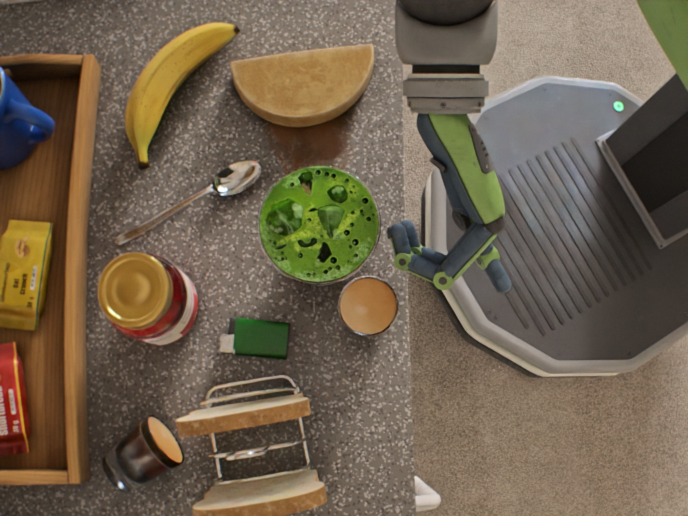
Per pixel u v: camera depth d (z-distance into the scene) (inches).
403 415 25.07
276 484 21.39
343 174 21.58
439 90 19.48
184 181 24.56
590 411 63.42
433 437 60.38
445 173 22.12
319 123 25.51
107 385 23.10
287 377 24.07
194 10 25.41
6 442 21.34
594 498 62.45
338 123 25.95
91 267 23.49
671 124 46.07
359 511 24.32
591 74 67.99
